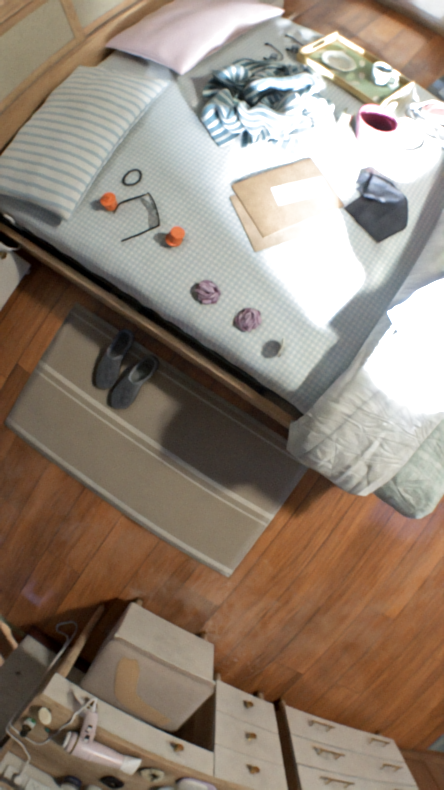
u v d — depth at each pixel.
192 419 1.573
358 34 1.644
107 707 0.941
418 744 1.525
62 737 0.805
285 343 1.055
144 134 1.075
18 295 1.596
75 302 1.594
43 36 0.826
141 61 1.088
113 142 1.001
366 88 1.072
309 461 0.978
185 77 1.083
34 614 1.556
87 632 1.295
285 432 1.579
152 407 1.574
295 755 1.081
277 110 0.958
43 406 1.574
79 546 1.566
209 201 1.066
